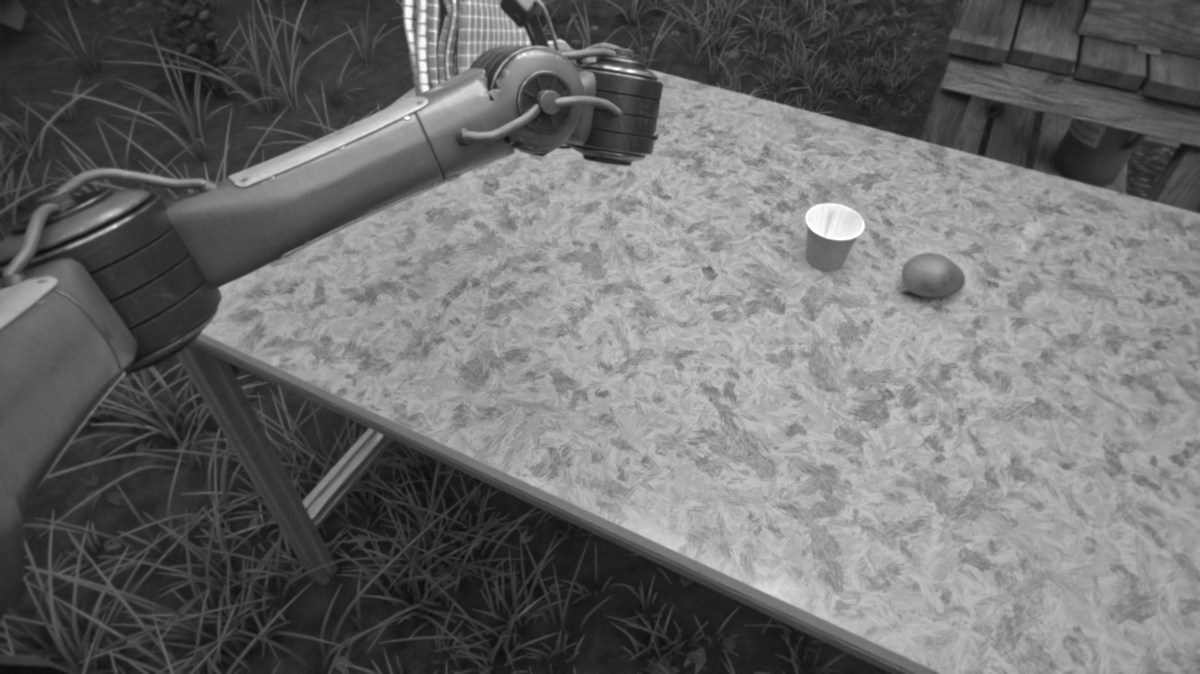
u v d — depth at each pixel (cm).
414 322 97.2
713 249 107.5
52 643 149.0
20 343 32.7
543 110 51.6
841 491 81.4
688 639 151.5
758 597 75.1
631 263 105.3
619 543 83.4
